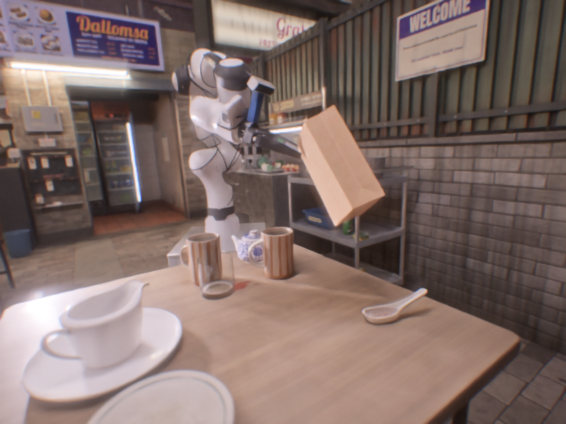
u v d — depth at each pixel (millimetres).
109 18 3943
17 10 3465
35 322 649
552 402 1263
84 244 3866
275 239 770
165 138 5554
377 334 551
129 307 499
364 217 2494
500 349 497
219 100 880
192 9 4578
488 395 1314
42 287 2640
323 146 631
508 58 1620
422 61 1946
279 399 420
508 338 523
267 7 5213
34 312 692
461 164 1799
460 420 561
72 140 4024
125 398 413
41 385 452
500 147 1620
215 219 1304
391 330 561
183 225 4609
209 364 495
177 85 1152
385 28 2194
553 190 1468
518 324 1680
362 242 1796
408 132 2177
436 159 1919
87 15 3815
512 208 1617
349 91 2561
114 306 574
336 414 392
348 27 2468
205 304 689
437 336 537
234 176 2961
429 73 1981
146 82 4369
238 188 2927
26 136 3766
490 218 1714
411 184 2091
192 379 441
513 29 1584
